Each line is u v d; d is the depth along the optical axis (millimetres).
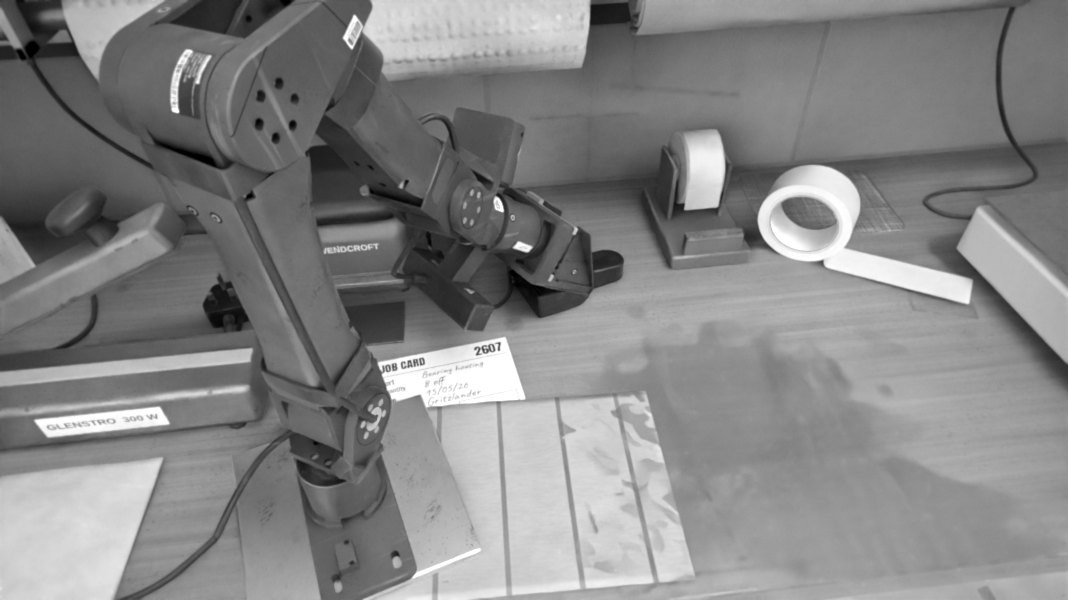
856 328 768
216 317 777
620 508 607
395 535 571
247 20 402
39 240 923
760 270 846
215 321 781
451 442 662
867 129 1006
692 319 784
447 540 577
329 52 368
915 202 946
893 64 941
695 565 568
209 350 677
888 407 686
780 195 817
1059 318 707
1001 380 709
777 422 673
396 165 490
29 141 874
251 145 337
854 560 569
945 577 575
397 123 471
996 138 1044
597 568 567
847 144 1019
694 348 751
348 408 494
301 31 346
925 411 681
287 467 635
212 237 405
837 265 847
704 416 680
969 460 638
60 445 673
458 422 679
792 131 993
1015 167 1005
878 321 776
